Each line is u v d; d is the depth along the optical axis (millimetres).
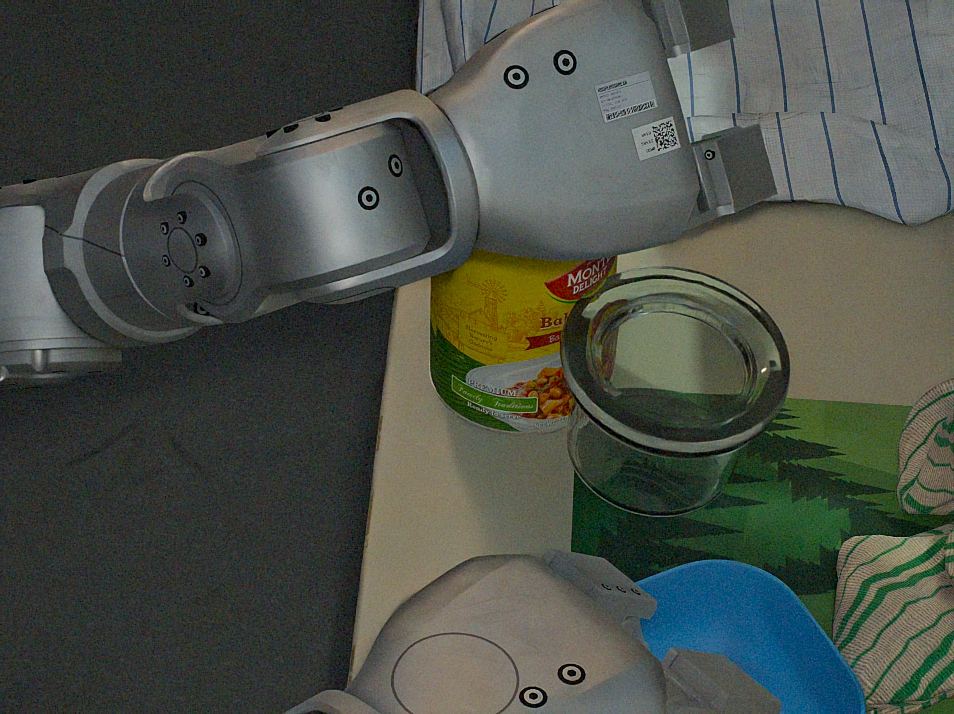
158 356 2293
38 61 2591
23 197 888
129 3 2666
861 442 1013
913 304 1073
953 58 1133
